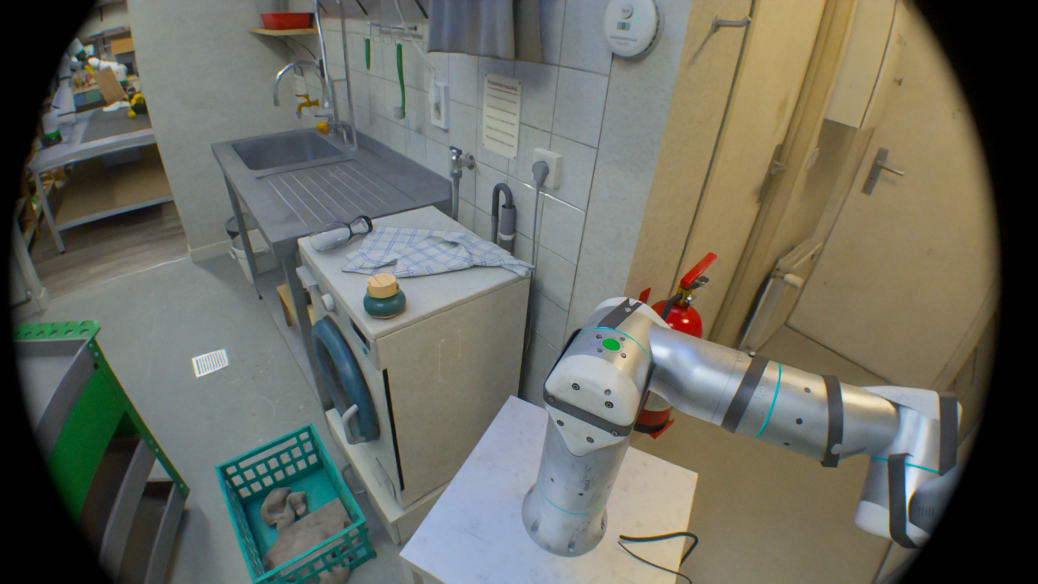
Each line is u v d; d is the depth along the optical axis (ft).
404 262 3.625
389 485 4.151
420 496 4.230
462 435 4.184
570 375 1.666
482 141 4.096
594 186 3.232
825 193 6.504
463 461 4.440
